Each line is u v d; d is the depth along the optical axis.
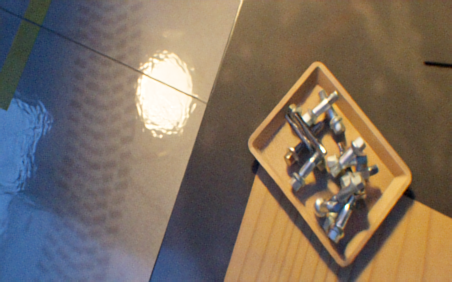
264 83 1.001
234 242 0.944
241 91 0.999
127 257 1.717
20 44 1.878
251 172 0.968
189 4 1.886
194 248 0.944
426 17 1.018
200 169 0.972
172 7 1.886
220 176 0.968
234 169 0.970
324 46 1.012
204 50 1.850
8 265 1.724
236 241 0.942
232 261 0.935
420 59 1.001
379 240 0.933
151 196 1.754
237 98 0.996
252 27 1.024
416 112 0.980
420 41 1.008
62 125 1.813
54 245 1.732
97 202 1.756
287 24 1.023
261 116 0.988
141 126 1.803
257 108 0.991
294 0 1.033
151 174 1.769
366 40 1.012
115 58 1.855
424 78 0.993
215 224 0.951
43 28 1.889
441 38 1.009
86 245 1.729
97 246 1.727
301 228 0.942
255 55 1.012
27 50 1.872
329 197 0.951
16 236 1.742
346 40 1.013
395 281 0.918
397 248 0.929
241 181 0.965
